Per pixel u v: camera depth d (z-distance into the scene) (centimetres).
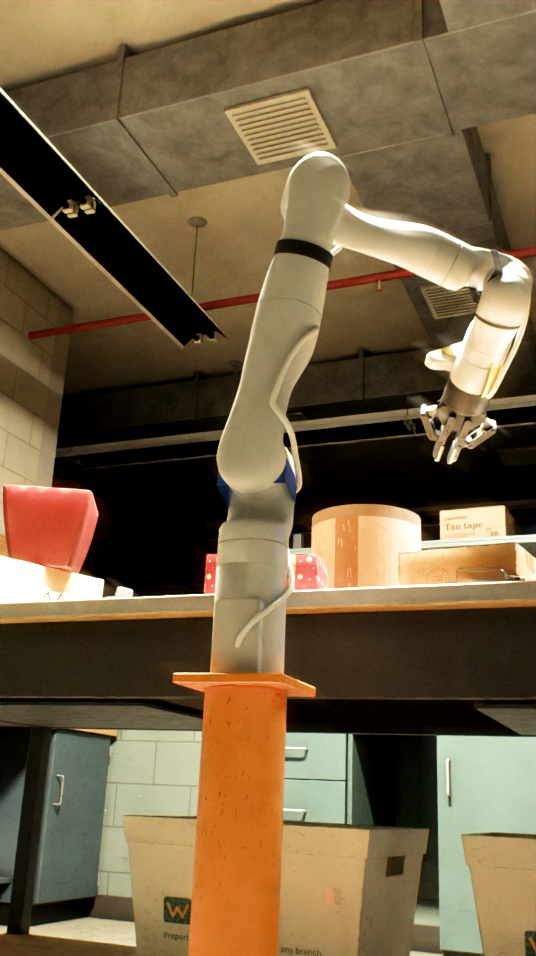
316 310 130.0
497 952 142.2
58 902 423.9
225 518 1011.3
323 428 593.3
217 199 474.9
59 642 165.0
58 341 571.0
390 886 163.0
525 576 149.5
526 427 643.5
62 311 577.9
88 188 372.0
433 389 593.7
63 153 389.9
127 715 194.9
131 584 1264.9
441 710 205.1
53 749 419.2
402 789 402.0
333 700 215.0
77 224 400.6
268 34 352.2
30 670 165.5
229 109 358.5
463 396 149.3
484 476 847.9
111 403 687.9
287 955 154.2
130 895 438.5
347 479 872.7
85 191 380.8
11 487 202.7
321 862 154.8
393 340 609.5
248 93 352.1
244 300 476.9
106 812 456.4
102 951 206.0
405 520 184.3
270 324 127.4
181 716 191.2
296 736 366.6
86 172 401.2
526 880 142.8
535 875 142.5
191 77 360.4
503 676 134.8
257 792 109.3
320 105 356.4
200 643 154.6
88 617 161.2
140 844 169.5
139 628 159.9
